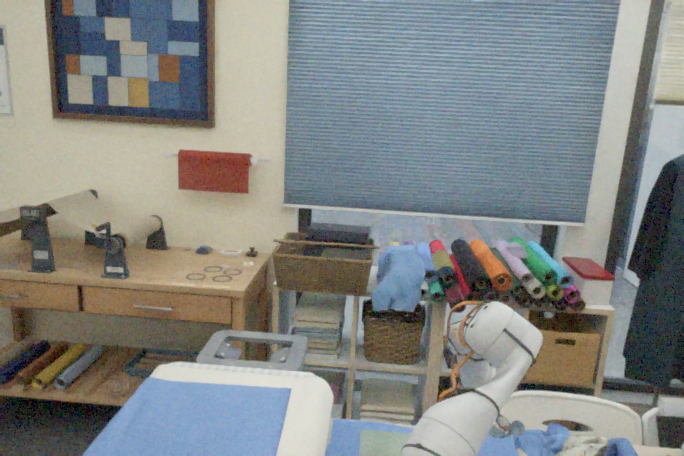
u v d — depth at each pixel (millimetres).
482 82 2549
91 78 2698
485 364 1222
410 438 764
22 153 2829
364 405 2628
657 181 2420
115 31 2635
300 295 3030
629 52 2501
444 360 2627
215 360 1513
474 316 897
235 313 2326
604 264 2740
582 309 2325
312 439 1169
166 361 2791
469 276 2356
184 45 2627
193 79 2662
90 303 2358
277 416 1236
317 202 2749
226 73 2656
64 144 2801
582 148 2590
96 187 2843
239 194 2795
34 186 2867
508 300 2356
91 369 2729
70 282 2334
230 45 2624
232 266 2597
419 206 2705
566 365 2444
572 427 2561
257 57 2628
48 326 3057
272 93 2663
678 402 1590
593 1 2431
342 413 2779
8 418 2644
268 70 2638
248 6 2575
